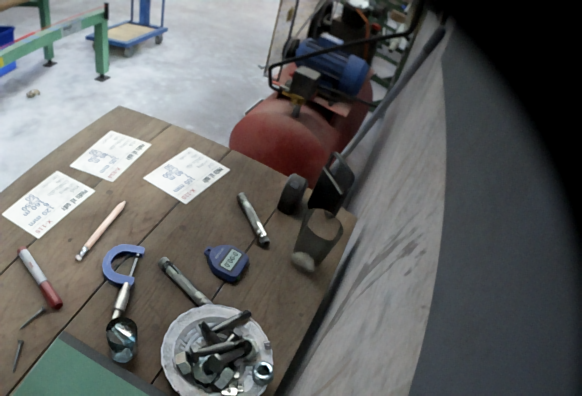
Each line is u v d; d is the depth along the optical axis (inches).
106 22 77.24
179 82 94.76
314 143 48.68
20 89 92.47
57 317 23.59
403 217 15.10
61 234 26.31
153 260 25.60
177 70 98.47
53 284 24.57
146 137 31.38
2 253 25.53
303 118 48.75
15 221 26.75
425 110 19.65
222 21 125.47
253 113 51.66
